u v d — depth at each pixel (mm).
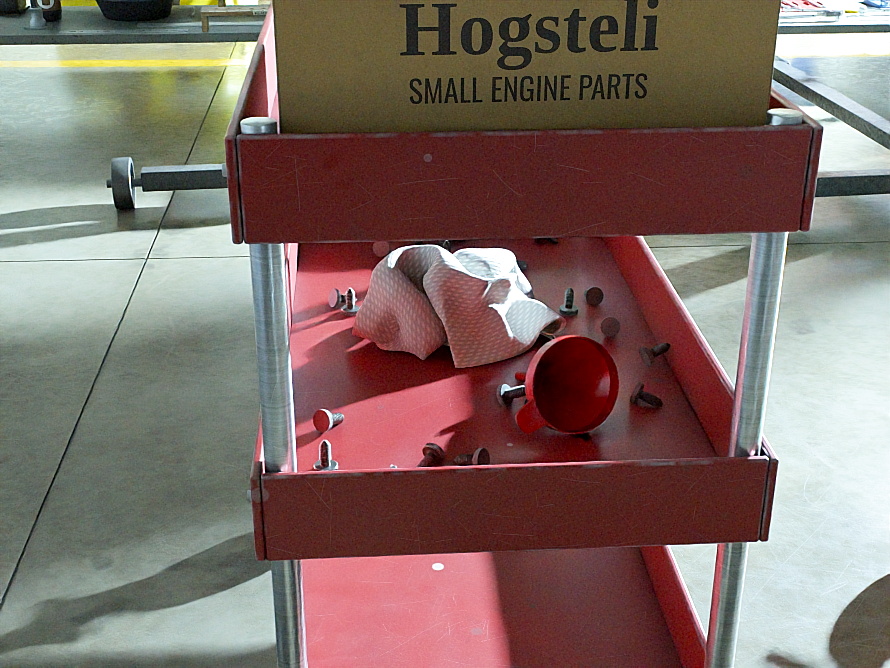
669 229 867
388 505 946
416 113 857
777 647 1541
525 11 835
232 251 2780
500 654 1260
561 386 1166
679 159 846
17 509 1818
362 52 835
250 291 2570
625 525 970
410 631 1292
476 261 1313
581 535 971
